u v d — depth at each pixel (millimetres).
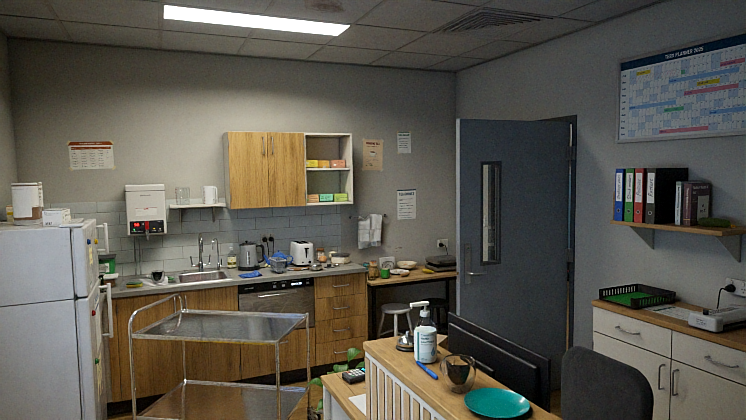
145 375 3556
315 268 4038
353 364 4276
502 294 3550
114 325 3454
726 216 2732
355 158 4702
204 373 3718
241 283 3755
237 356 3807
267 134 4048
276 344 2784
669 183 2841
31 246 2465
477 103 4760
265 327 3092
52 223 2579
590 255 3598
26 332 2482
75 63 3754
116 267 3958
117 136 3897
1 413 2465
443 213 5130
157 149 4016
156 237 4058
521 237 3584
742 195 2654
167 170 4056
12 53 3598
